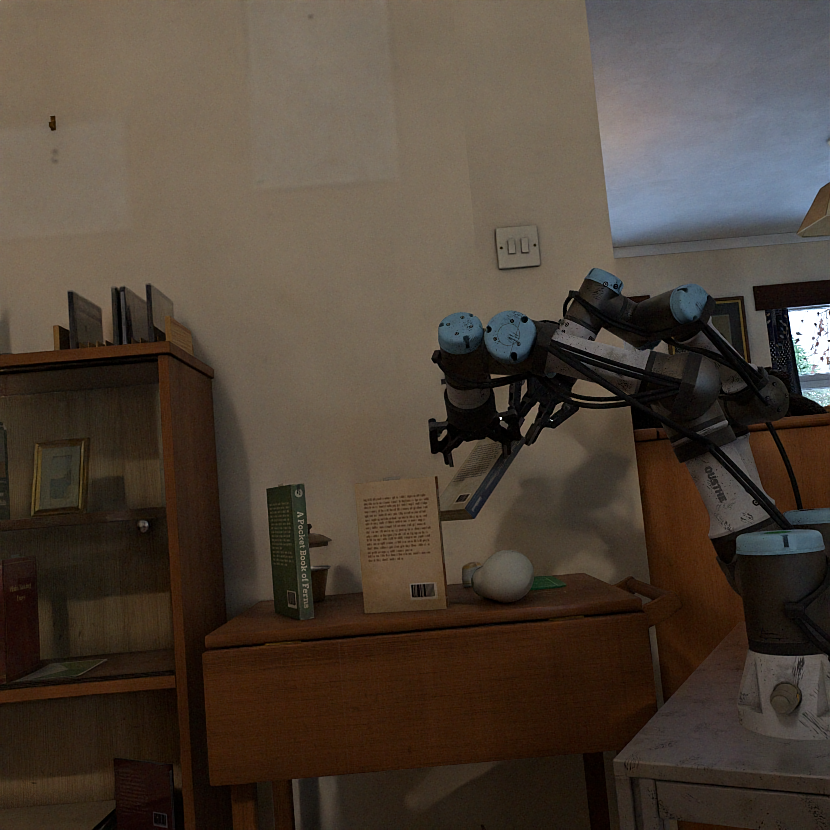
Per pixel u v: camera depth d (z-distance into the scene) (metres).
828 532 1.278
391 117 1.720
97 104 1.724
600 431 1.657
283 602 1.310
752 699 0.897
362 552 1.255
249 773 1.122
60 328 1.501
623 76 3.352
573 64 1.730
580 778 1.593
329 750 1.124
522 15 1.741
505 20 1.740
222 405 1.663
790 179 4.723
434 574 1.227
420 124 1.719
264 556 1.634
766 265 5.828
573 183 1.706
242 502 1.645
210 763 1.123
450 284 1.686
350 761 1.123
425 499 1.238
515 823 1.585
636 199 4.834
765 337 5.779
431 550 1.231
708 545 1.709
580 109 1.721
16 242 1.696
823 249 5.839
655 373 0.938
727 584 1.701
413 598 1.232
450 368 1.148
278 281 1.687
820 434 1.730
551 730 1.126
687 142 4.072
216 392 1.666
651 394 0.945
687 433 0.968
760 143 4.164
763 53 3.265
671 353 5.738
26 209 1.703
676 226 5.423
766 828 0.759
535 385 1.359
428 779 1.593
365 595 1.249
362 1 1.745
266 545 1.636
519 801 1.589
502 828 1.584
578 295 1.355
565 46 1.734
